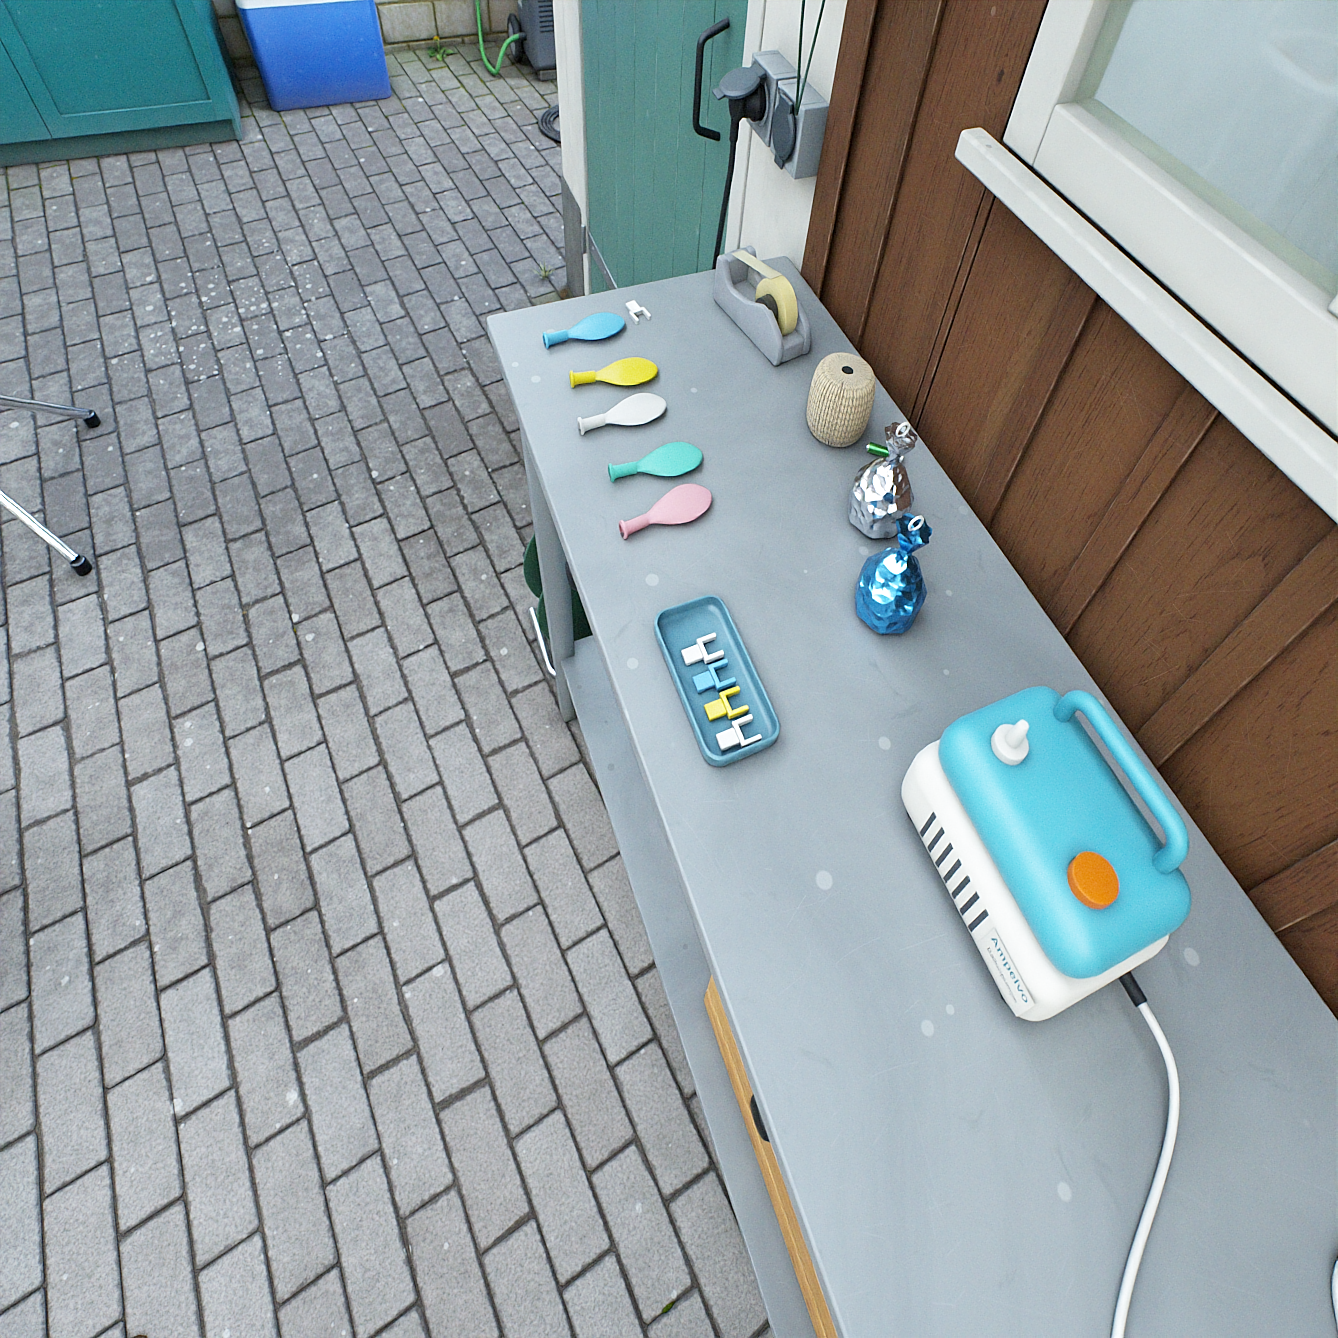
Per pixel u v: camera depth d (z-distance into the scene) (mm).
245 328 2211
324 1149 1175
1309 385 489
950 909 598
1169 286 562
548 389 896
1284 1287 482
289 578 1746
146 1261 1094
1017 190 642
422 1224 1133
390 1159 1173
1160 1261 485
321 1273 1098
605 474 827
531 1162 1182
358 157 2763
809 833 625
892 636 735
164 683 1590
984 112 705
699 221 1367
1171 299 556
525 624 1716
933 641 735
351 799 1476
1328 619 525
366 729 1558
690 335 966
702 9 1165
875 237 893
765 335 934
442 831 1454
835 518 813
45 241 2378
